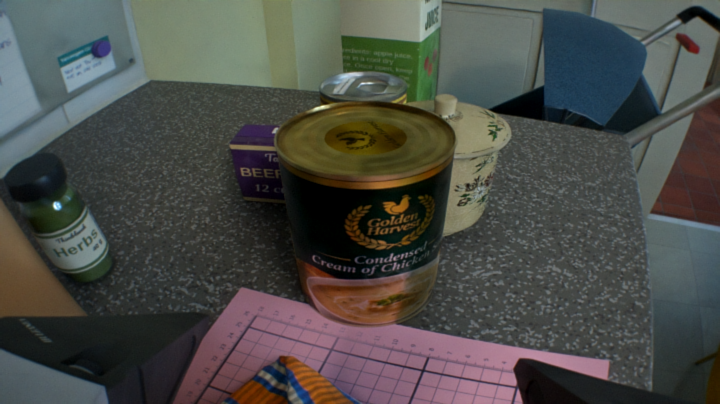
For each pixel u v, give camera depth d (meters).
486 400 0.222
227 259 0.316
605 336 0.255
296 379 0.204
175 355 0.090
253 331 0.262
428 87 0.459
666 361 1.118
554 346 0.252
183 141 0.452
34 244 0.323
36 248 0.319
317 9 0.918
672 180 1.874
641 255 0.312
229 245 0.327
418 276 0.246
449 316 0.275
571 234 0.334
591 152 0.430
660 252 1.499
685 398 1.001
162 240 0.331
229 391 0.227
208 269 0.307
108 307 0.275
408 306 0.261
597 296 0.283
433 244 0.239
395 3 0.369
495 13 1.172
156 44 0.606
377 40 0.401
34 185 0.226
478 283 0.297
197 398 0.221
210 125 0.478
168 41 0.627
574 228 0.339
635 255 0.312
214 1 0.692
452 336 0.259
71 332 0.074
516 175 0.397
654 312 1.277
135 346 0.078
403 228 0.213
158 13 0.584
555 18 0.704
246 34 0.814
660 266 1.442
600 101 0.662
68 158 0.433
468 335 0.263
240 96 0.537
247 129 0.341
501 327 0.267
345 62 0.428
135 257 0.315
